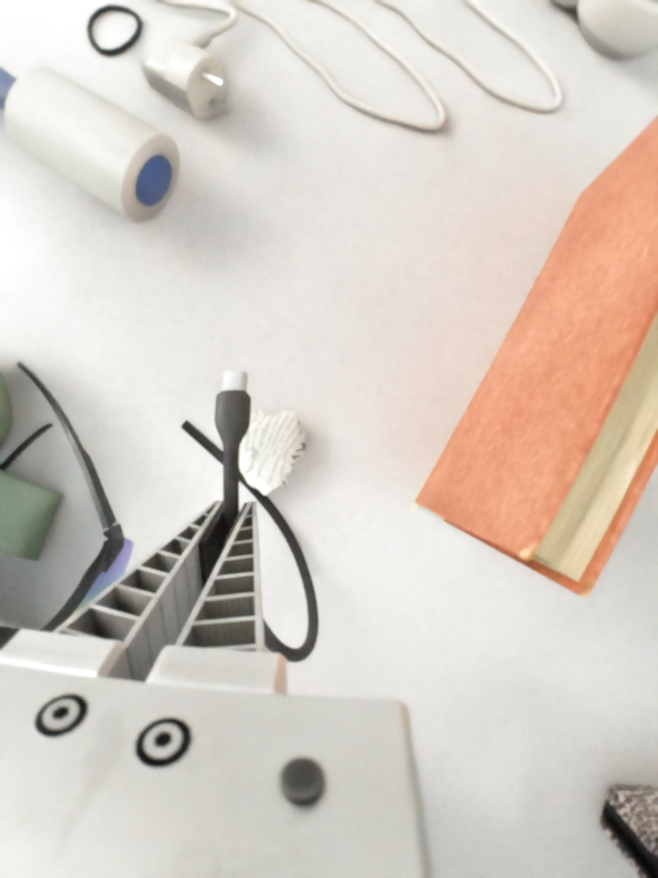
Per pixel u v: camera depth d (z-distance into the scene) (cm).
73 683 6.8
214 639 10.2
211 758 5.7
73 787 5.1
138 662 9.7
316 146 27.4
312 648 21.3
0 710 6.2
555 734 25.6
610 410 11.7
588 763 25.5
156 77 25.5
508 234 26.9
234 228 27.3
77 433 27.0
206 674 8.1
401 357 26.8
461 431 24.3
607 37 25.2
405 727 6.2
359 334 26.9
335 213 27.2
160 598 11.1
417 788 5.3
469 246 27.0
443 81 27.4
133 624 10.2
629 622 25.8
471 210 27.0
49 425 26.8
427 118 27.4
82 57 28.1
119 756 5.6
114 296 27.3
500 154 27.2
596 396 12.3
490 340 26.7
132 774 5.4
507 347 24.5
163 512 26.7
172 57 24.2
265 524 26.5
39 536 25.6
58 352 27.2
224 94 26.8
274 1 28.0
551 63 27.4
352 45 27.7
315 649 26.2
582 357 14.5
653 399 12.2
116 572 24.8
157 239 27.4
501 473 16.0
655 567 25.9
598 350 13.6
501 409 19.9
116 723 6.2
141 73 27.9
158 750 5.7
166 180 25.5
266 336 27.0
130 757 5.6
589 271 18.0
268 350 27.0
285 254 27.2
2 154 27.9
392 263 27.0
